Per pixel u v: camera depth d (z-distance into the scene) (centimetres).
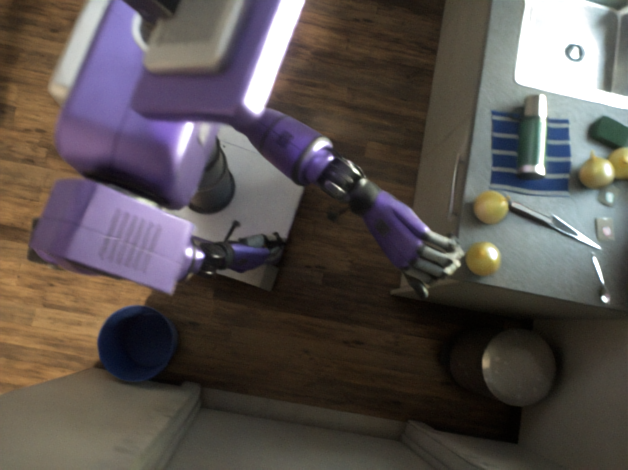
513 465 185.5
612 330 191.1
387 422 244.6
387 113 262.1
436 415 247.1
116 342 227.2
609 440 181.7
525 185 167.3
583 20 195.3
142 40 98.8
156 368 226.8
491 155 167.5
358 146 258.7
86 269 104.9
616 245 167.9
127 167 98.6
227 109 77.3
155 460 129.7
